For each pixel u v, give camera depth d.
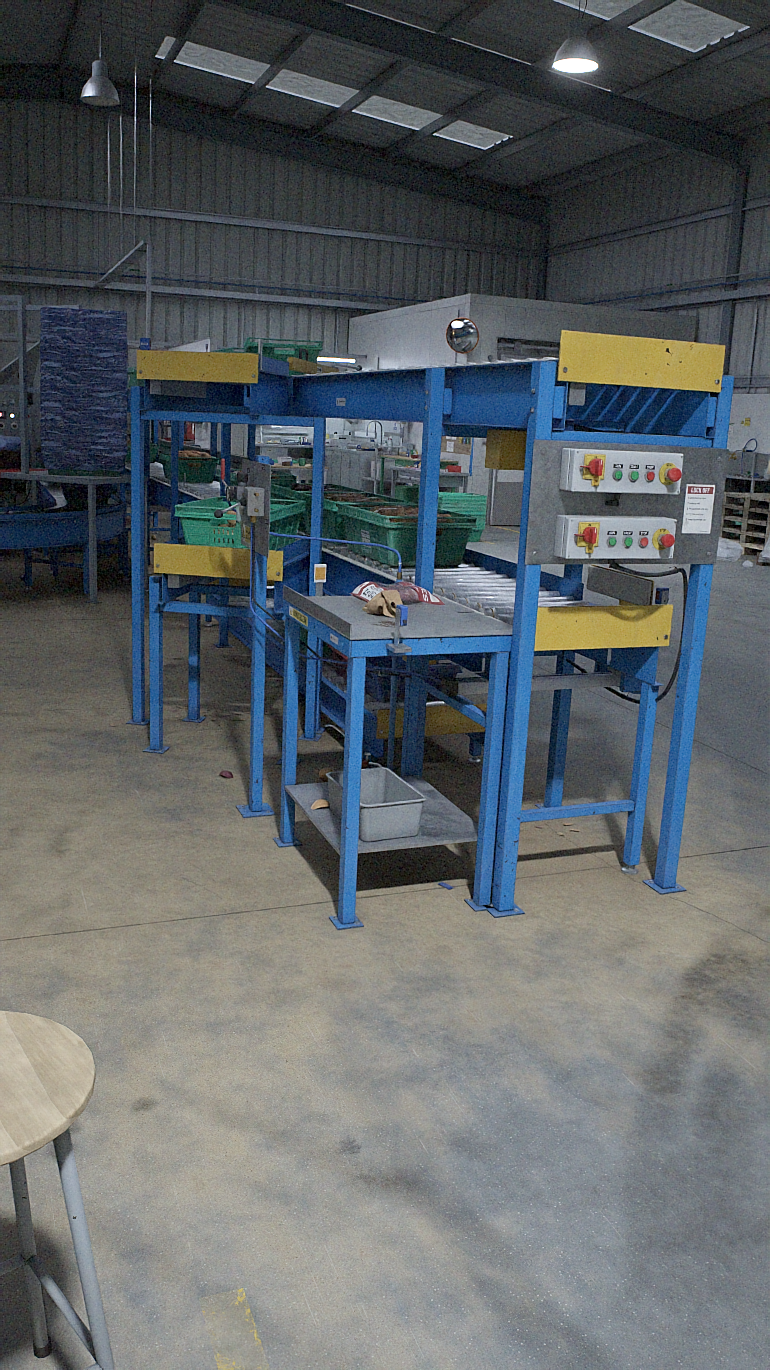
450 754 4.670
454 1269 1.813
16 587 8.359
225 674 5.899
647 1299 1.763
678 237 16.065
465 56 12.878
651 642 3.267
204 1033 2.484
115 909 3.080
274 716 5.128
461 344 14.288
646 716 3.365
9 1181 1.967
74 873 3.303
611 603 8.918
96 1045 2.414
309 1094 2.278
